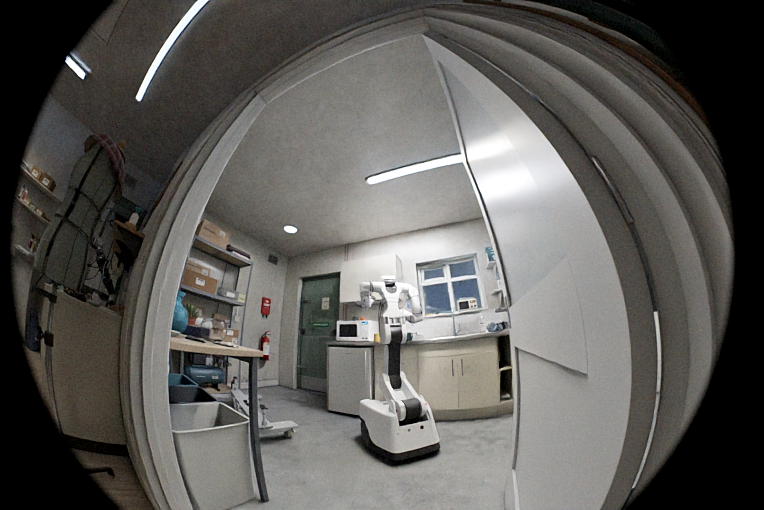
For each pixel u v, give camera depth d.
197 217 0.503
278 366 3.112
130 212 1.127
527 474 0.261
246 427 0.599
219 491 0.298
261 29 0.801
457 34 0.337
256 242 3.282
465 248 2.711
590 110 0.101
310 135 1.578
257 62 1.058
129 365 0.225
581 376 0.167
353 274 2.892
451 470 0.737
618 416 0.056
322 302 3.422
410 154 1.812
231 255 2.356
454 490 0.541
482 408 1.471
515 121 0.246
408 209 2.645
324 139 1.632
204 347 0.540
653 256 0.070
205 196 0.535
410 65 1.033
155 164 1.693
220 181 1.944
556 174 0.186
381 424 1.124
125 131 1.043
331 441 1.229
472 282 2.643
